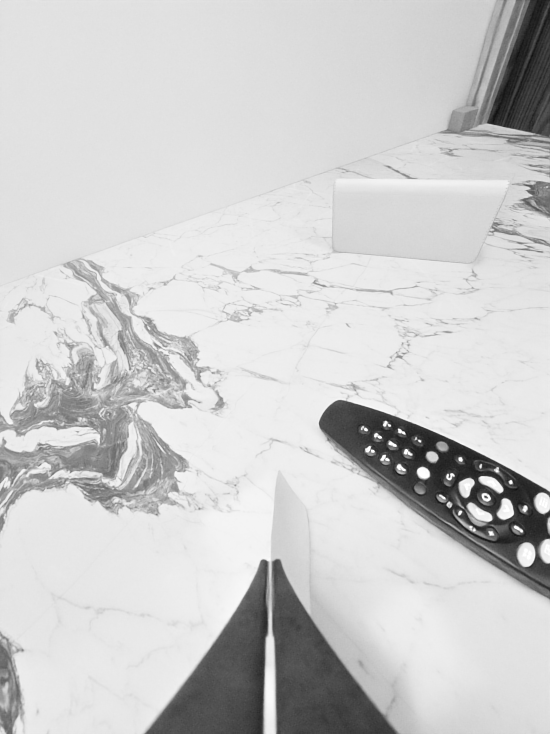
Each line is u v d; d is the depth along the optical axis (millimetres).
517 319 314
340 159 616
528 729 151
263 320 366
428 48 543
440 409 263
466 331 313
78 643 197
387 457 220
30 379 357
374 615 186
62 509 254
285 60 466
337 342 328
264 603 111
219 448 269
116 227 524
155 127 454
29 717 178
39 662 193
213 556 217
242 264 448
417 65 555
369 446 229
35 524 249
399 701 163
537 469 224
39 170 431
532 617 176
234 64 443
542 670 163
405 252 398
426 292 357
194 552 220
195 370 330
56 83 382
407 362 299
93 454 283
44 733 173
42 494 265
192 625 194
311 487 238
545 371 272
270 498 237
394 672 169
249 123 503
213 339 357
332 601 192
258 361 326
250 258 456
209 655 86
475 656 169
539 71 758
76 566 225
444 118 654
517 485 193
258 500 237
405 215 361
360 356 312
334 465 246
